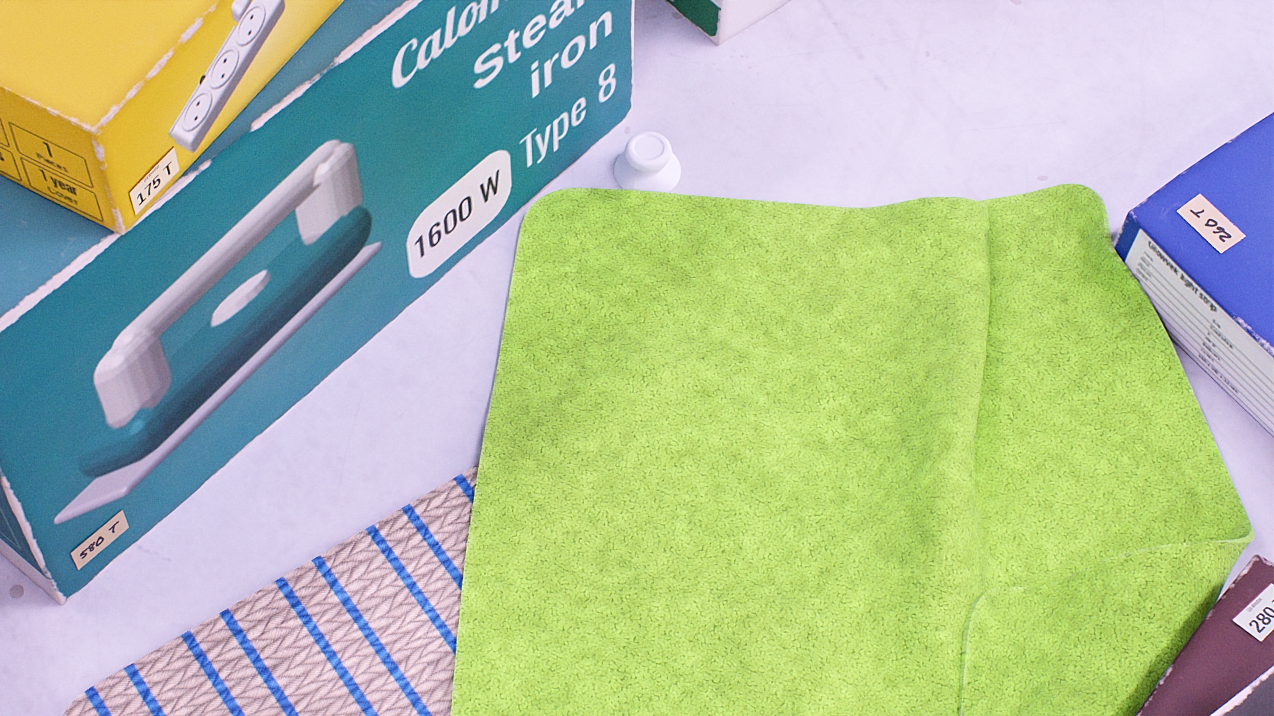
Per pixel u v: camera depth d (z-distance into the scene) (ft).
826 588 2.432
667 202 2.733
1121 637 2.354
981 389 2.594
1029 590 2.442
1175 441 2.559
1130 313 2.637
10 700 2.367
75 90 1.989
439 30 2.334
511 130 2.589
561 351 2.611
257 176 2.228
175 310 2.251
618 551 2.453
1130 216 2.595
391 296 2.599
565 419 2.545
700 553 2.454
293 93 2.199
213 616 2.410
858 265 2.688
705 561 2.448
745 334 2.630
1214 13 2.933
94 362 2.192
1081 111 2.837
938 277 2.644
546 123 2.648
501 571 2.437
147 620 2.421
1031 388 2.596
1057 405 2.583
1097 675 2.337
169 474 2.437
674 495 2.493
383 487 2.518
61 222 2.104
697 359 2.598
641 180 2.743
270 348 2.447
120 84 1.994
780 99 2.839
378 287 2.560
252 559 2.465
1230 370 2.573
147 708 2.350
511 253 2.699
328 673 2.376
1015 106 2.840
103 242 2.094
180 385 2.344
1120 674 2.332
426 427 2.562
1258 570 2.325
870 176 2.774
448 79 2.407
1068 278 2.682
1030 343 2.630
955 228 2.675
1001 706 2.359
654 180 2.743
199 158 2.152
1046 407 2.582
